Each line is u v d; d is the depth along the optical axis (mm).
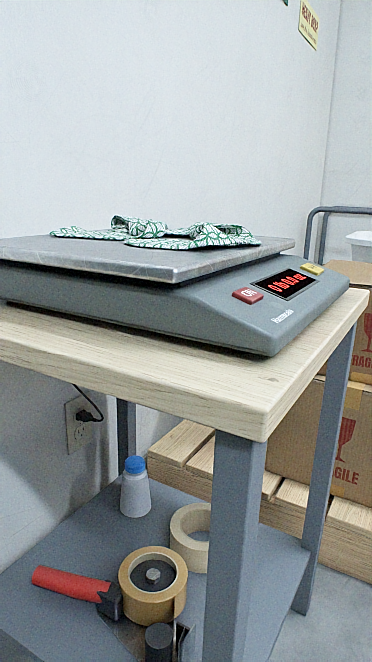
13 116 618
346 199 2161
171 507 848
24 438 749
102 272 377
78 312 417
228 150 1227
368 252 1312
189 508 778
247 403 274
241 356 353
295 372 324
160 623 555
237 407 276
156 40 863
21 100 624
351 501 914
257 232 1533
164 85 914
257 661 562
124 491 812
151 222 516
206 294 361
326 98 2004
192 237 501
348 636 754
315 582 866
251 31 1219
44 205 698
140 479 802
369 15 1906
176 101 963
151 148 916
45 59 645
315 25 1682
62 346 363
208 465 1026
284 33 1432
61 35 662
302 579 773
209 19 1018
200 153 1095
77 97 714
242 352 359
